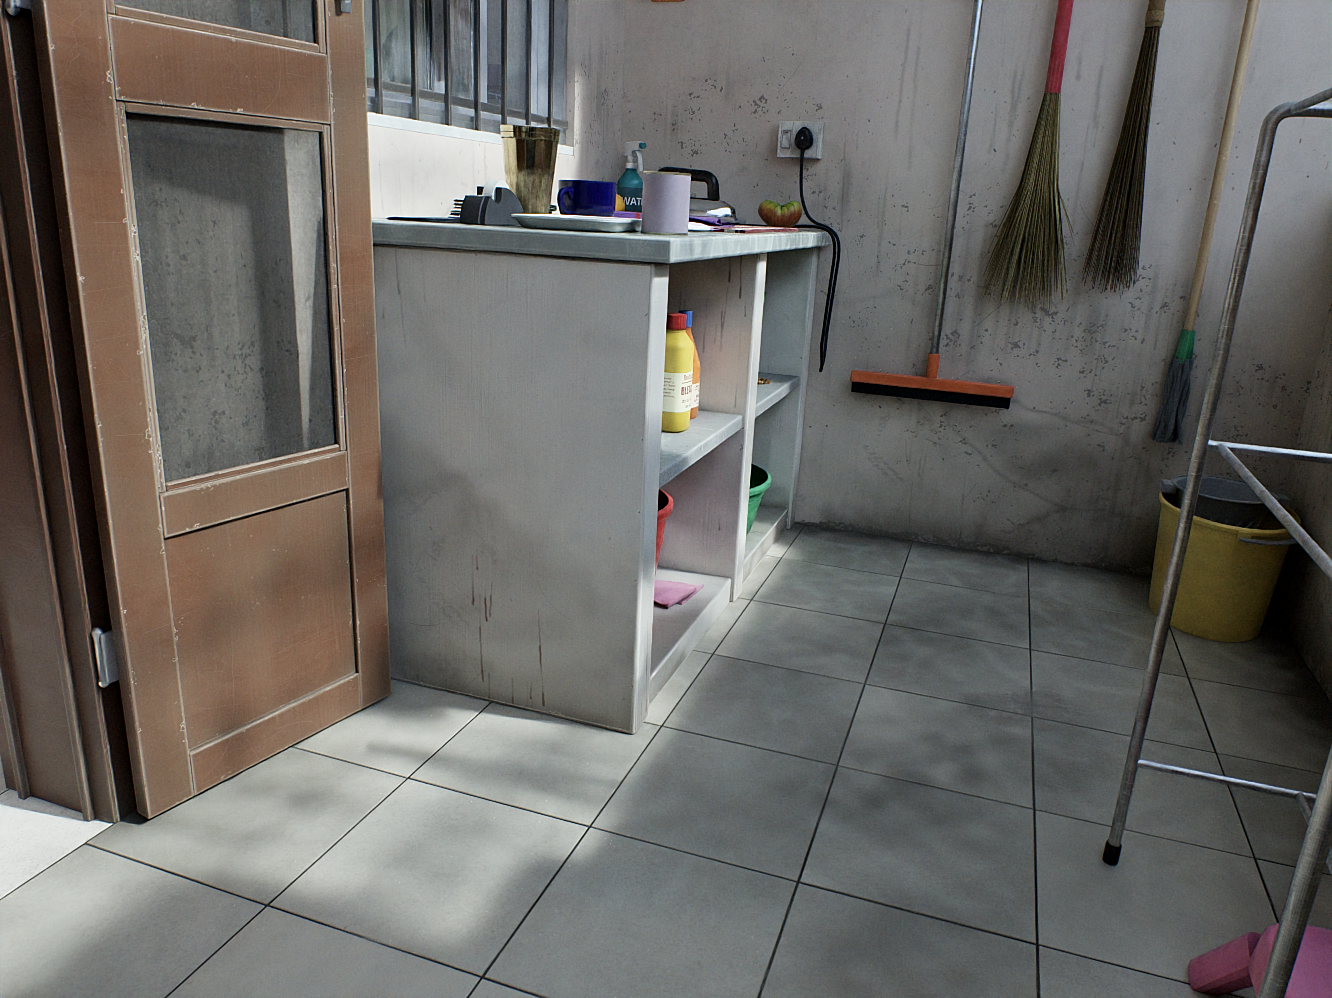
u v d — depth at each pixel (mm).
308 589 1465
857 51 2341
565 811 1381
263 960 1084
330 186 1351
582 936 1146
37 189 1070
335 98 1327
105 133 1077
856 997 1076
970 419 2484
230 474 1304
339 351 1421
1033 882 1279
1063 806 1451
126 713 1258
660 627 1858
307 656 1489
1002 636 2040
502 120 2025
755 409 2114
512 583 1586
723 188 2538
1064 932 1190
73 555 1184
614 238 1361
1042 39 2204
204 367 1251
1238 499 2244
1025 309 2370
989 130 2291
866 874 1280
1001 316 2393
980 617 2132
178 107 1145
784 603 2155
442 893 1205
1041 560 2513
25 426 1138
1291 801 1490
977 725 1674
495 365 1489
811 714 1684
